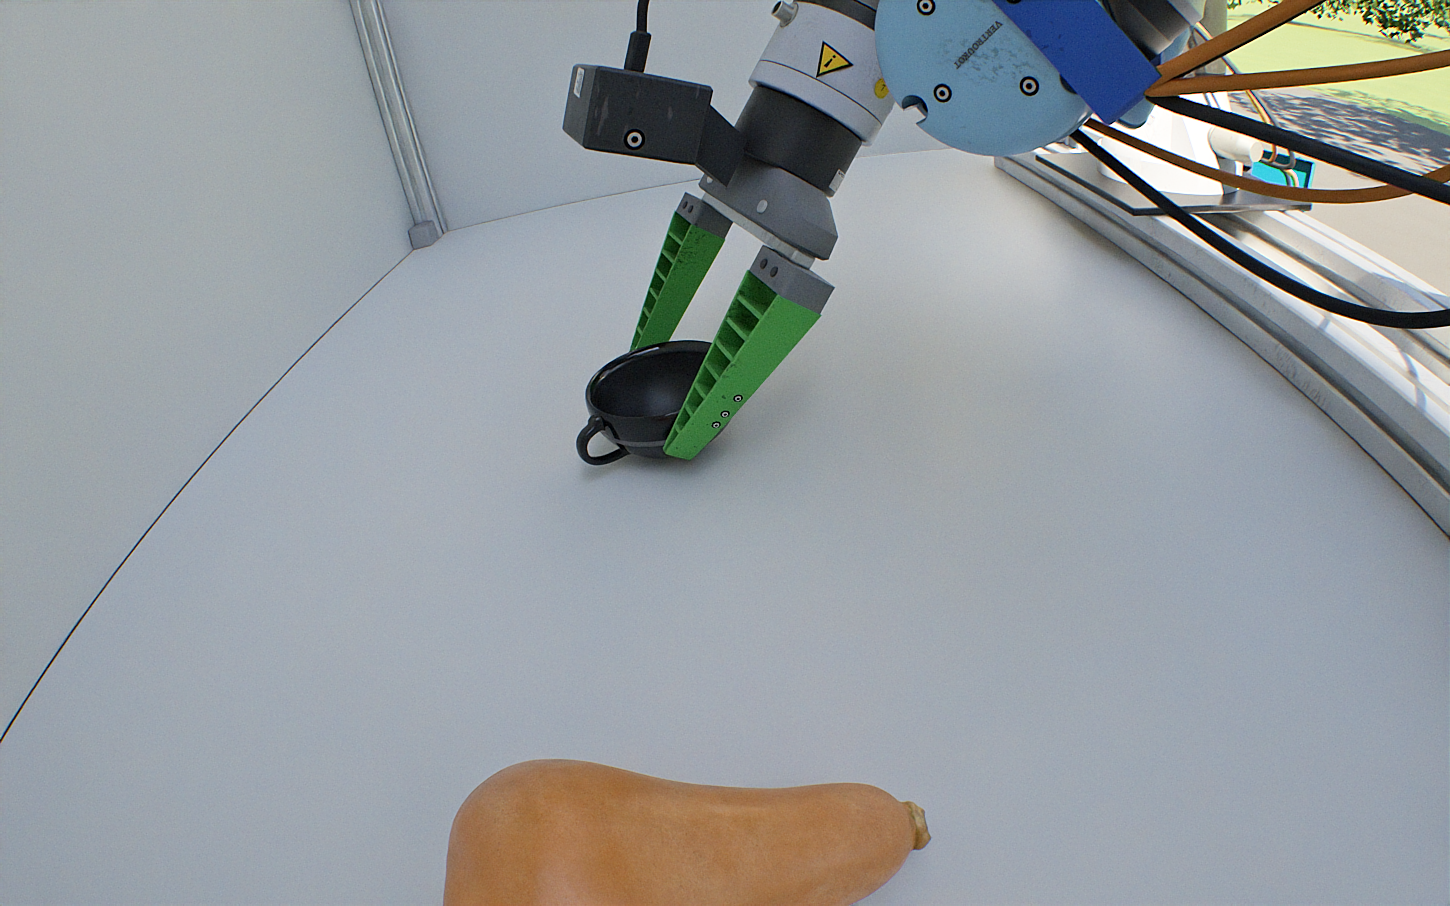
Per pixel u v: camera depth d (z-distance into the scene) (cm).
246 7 49.1
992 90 15.4
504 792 13.7
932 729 20.3
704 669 23.9
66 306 32.3
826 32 25.6
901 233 57.0
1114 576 23.7
